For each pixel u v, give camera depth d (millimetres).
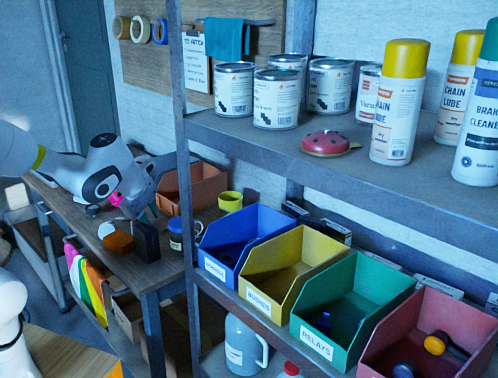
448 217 576
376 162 731
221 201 1491
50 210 1836
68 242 1556
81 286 1535
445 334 917
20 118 3011
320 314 1028
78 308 2427
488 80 579
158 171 1840
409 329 951
